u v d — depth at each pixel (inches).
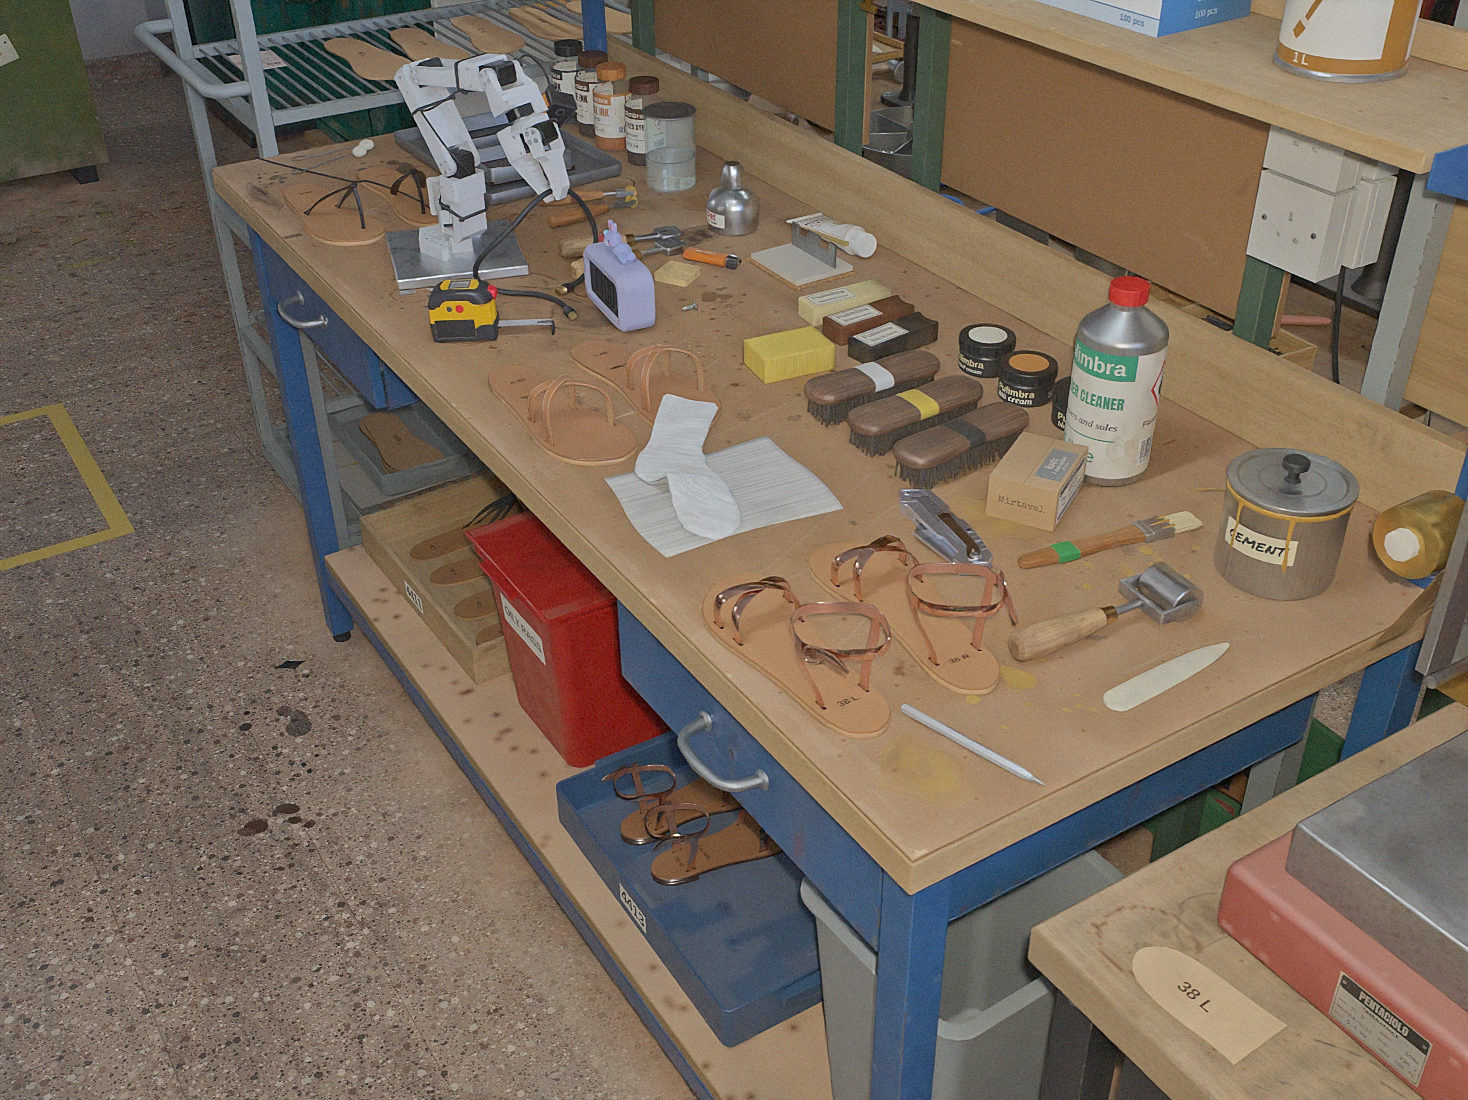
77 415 142.00
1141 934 47.59
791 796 53.72
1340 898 44.32
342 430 120.85
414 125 193.45
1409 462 58.22
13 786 100.29
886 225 81.94
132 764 101.89
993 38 75.50
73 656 111.71
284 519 126.77
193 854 94.91
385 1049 82.61
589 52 96.29
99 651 112.17
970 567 51.53
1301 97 49.28
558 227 85.61
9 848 95.60
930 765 48.27
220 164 197.32
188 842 95.78
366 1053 82.42
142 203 186.19
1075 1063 49.59
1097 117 71.16
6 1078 81.54
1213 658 52.47
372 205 88.63
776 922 79.08
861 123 86.57
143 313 160.25
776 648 52.86
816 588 56.35
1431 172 45.43
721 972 76.41
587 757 88.72
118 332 156.53
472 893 91.87
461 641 95.41
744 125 91.02
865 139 87.26
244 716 105.83
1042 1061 63.29
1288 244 59.10
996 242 74.67
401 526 108.99
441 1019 84.20
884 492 61.87
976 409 64.26
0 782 100.63
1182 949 47.08
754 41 93.57
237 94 93.79
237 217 110.11
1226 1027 44.63
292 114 96.07
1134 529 58.70
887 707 50.16
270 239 86.86
